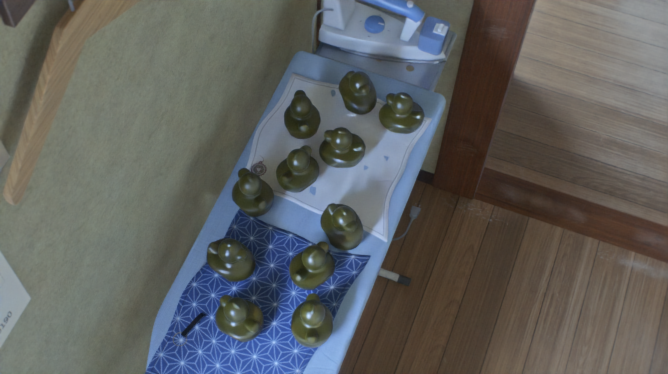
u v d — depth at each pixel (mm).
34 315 1263
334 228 1623
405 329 2410
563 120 2777
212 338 1554
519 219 2592
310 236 1662
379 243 1658
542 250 2542
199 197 1798
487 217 2593
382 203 1698
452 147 2445
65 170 1207
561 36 2952
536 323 2426
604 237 2567
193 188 1743
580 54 2914
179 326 1564
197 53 1528
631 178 2672
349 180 1725
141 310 1688
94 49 1173
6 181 1020
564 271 2509
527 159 2700
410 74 1885
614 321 2434
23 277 1194
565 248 2546
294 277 1565
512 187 2648
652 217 2605
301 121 1738
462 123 2343
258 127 1786
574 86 2846
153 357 1534
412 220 2571
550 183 2657
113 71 1247
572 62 2897
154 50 1355
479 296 2464
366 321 2420
